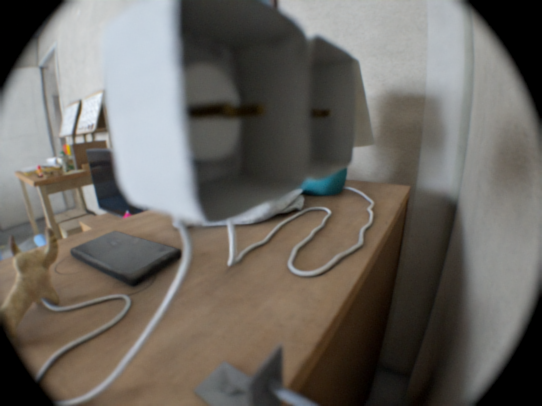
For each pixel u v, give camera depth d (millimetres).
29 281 206
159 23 56
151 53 61
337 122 177
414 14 632
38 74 2784
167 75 59
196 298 250
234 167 144
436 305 722
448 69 630
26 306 194
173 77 58
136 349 151
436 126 692
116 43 70
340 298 241
